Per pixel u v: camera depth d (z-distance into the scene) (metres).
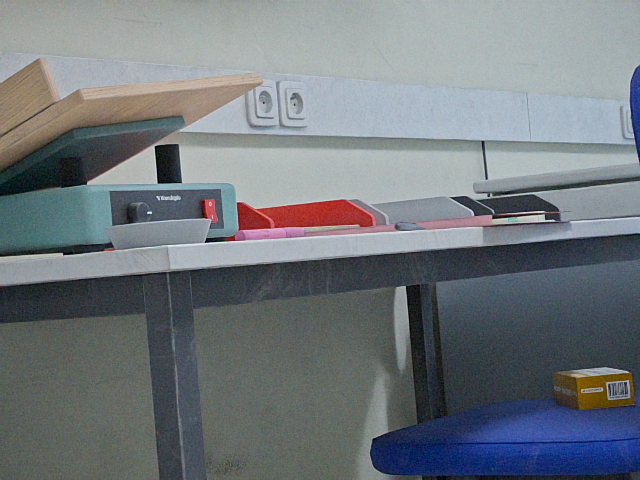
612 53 3.978
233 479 2.656
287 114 2.805
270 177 2.803
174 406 1.541
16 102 1.790
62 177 1.848
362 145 3.045
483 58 3.449
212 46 2.701
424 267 1.931
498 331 3.080
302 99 2.841
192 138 2.639
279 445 2.764
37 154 1.874
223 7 2.733
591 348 2.963
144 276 1.559
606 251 2.339
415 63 3.222
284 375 2.791
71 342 2.377
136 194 1.840
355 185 3.015
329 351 2.905
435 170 3.253
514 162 3.525
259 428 2.723
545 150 3.648
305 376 2.841
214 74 2.666
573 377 2.276
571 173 3.124
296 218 2.435
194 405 1.557
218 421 2.637
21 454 2.279
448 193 3.287
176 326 1.545
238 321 2.700
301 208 2.428
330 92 2.936
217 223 1.954
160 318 1.548
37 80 1.766
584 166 3.803
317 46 2.950
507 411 2.329
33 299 1.663
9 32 2.324
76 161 1.844
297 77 2.856
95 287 1.609
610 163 3.920
